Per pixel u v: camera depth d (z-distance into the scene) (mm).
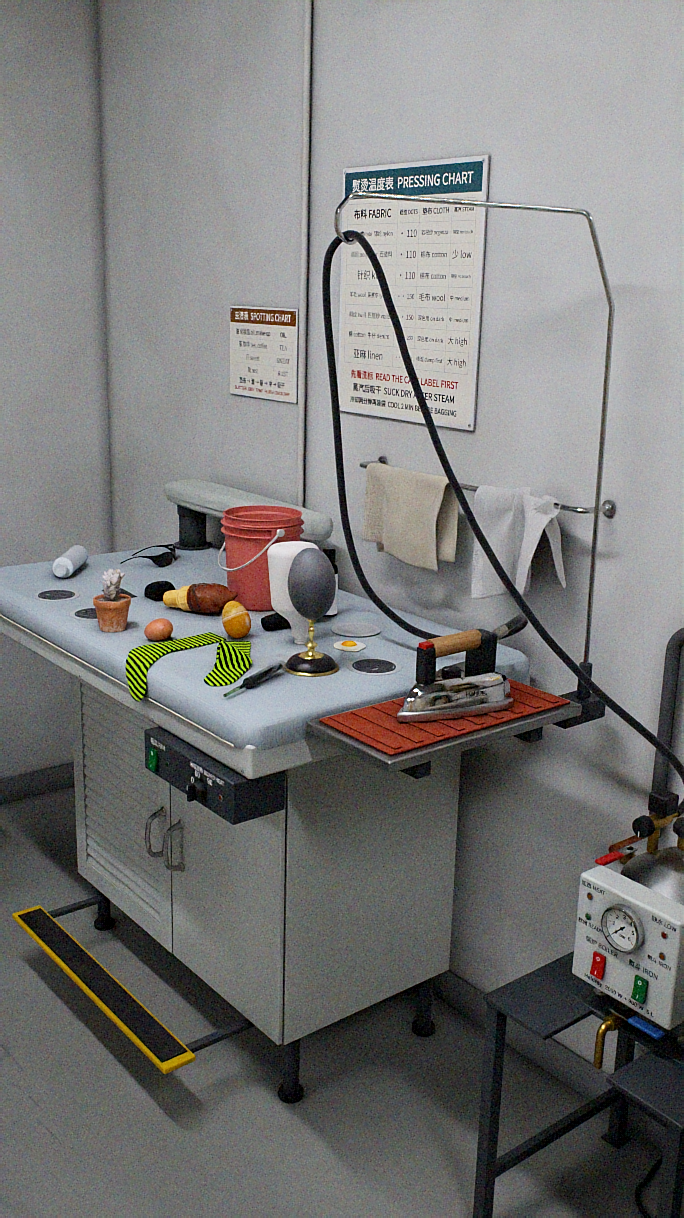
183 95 2982
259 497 2843
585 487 2143
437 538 2377
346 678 2076
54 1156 2166
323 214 2615
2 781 3593
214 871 2350
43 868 3225
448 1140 2234
